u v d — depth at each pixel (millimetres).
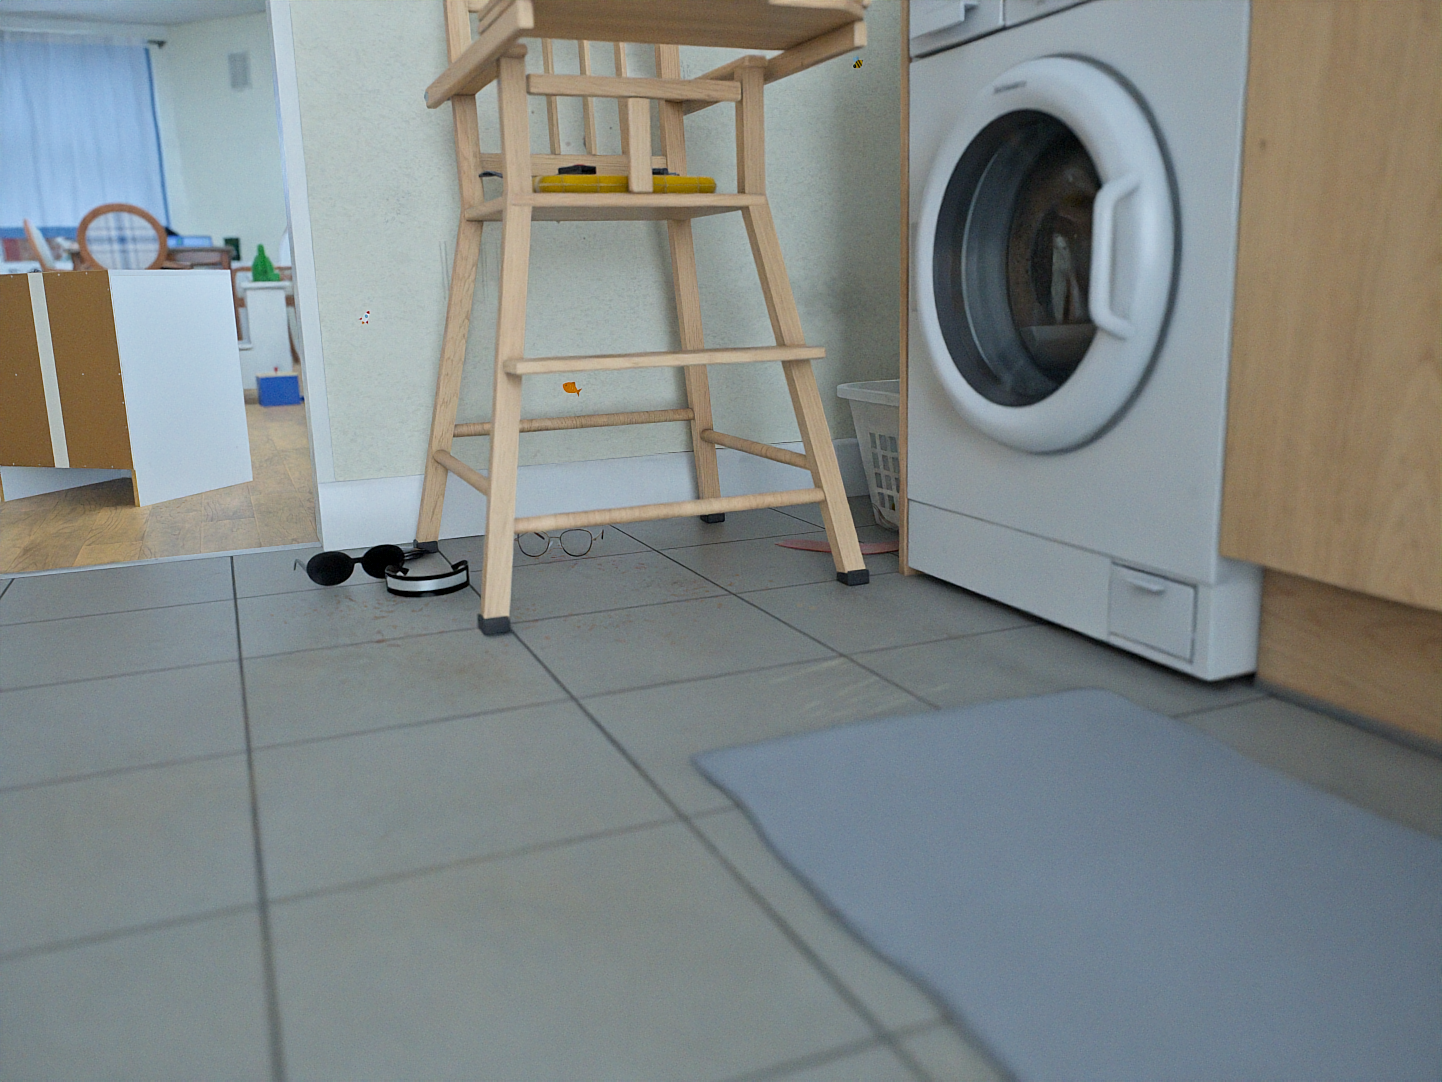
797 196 2309
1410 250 985
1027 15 1392
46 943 828
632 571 1870
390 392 2081
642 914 846
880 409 2044
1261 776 1022
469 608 1678
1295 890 840
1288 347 1108
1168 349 1248
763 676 1352
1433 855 876
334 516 2069
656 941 810
